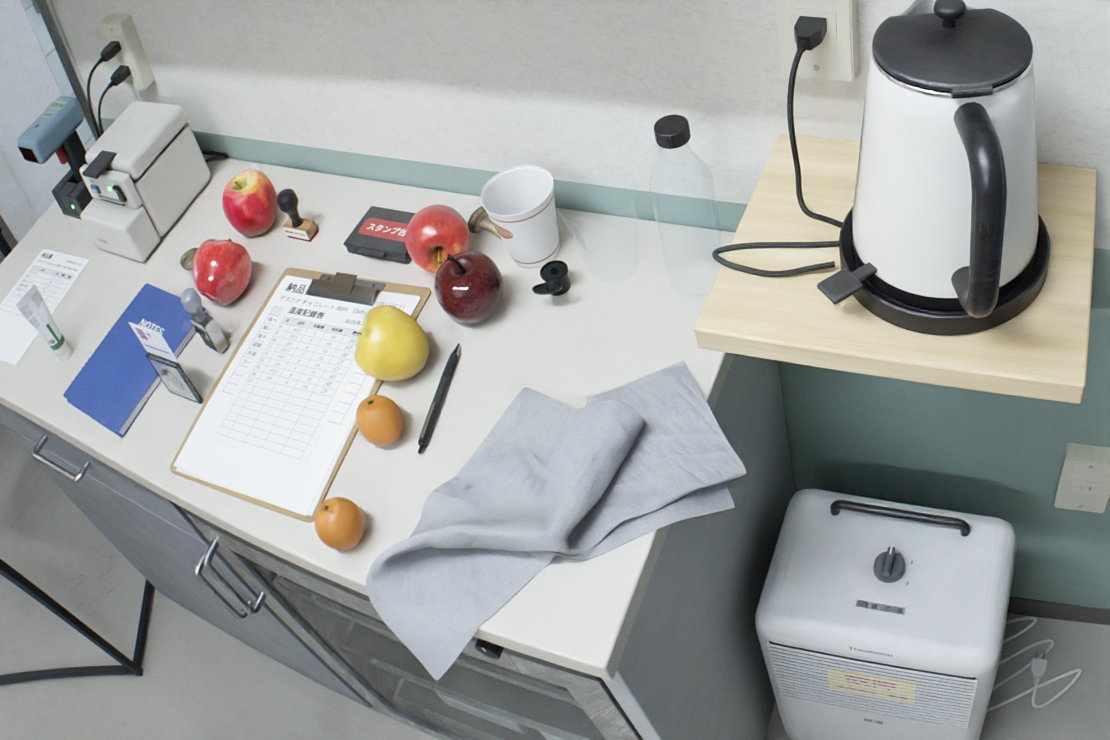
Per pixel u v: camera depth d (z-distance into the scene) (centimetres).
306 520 80.3
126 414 87.0
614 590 77.2
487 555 79.1
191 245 110.5
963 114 67.1
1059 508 133.2
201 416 88.8
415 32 102.0
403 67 105.9
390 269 106.8
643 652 83.3
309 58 108.4
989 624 108.3
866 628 108.3
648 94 100.8
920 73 68.1
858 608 110.3
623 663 78.4
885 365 77.9
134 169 104.0
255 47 109.4
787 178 94.4
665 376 94.6
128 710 129.3
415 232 101.6
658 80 99.3
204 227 113.2
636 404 91.8
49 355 94.4
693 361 96.3
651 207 111.4
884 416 127.2
